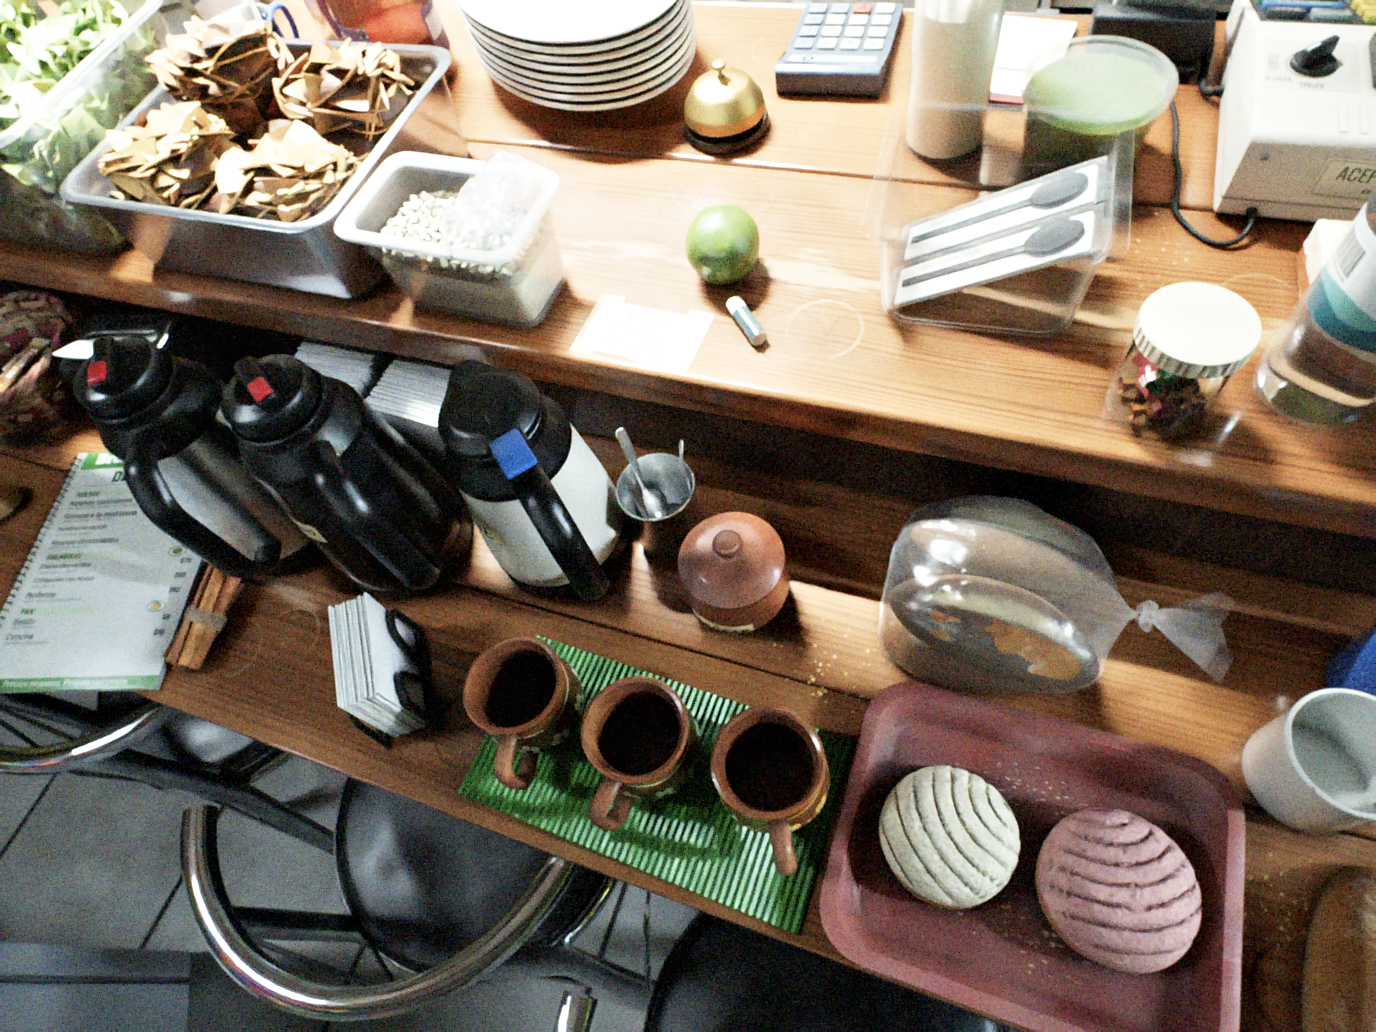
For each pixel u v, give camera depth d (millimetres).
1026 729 618
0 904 1498
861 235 708
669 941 1302
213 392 679
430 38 890
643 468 733
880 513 753
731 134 775
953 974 547
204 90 783
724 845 625
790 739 630
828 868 587
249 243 730
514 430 585
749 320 658
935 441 615
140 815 1546
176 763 933
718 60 755
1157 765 592
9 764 823
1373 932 503
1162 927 515
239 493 718
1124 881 523
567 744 684
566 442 637
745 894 605
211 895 725
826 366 641
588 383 709
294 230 671
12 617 836
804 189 749
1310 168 598
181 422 656
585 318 707
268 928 772
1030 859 588
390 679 664
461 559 789
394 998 660
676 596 742
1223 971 520
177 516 630
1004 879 555
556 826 651
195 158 745
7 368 995
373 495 666
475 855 908
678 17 774
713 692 691
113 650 797
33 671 798
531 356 702
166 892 1463
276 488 630
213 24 762
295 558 800
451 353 743
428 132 778
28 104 777
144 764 883
